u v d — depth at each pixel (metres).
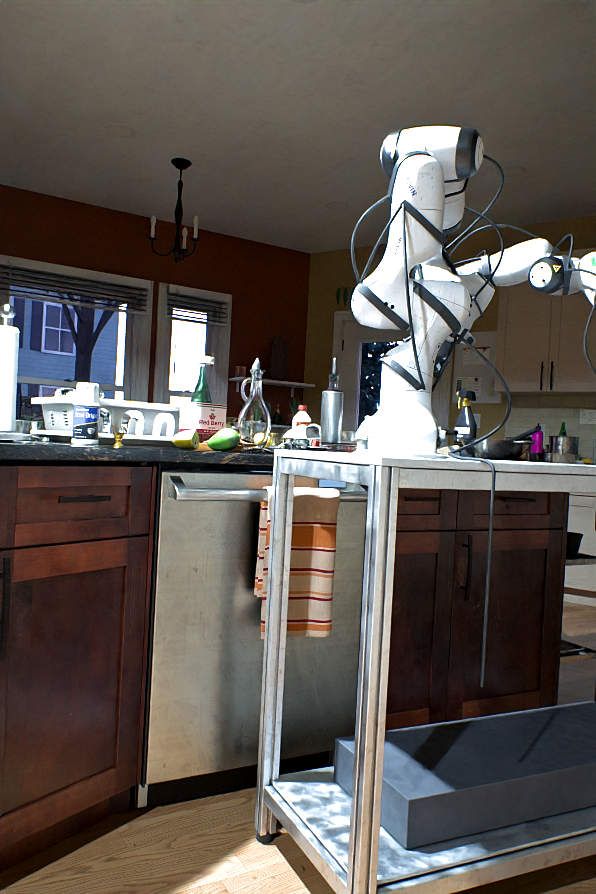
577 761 1.616
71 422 1.940
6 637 1.340
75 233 5.370
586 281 1.923
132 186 4.983
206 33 3.056
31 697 1.438
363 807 1.252
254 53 3.193
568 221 5.176
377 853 1.268
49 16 2.992
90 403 1.817
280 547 1.649
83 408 1.813
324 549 1.799
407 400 1.487
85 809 1.675
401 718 2.050
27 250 5.193
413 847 1.406
